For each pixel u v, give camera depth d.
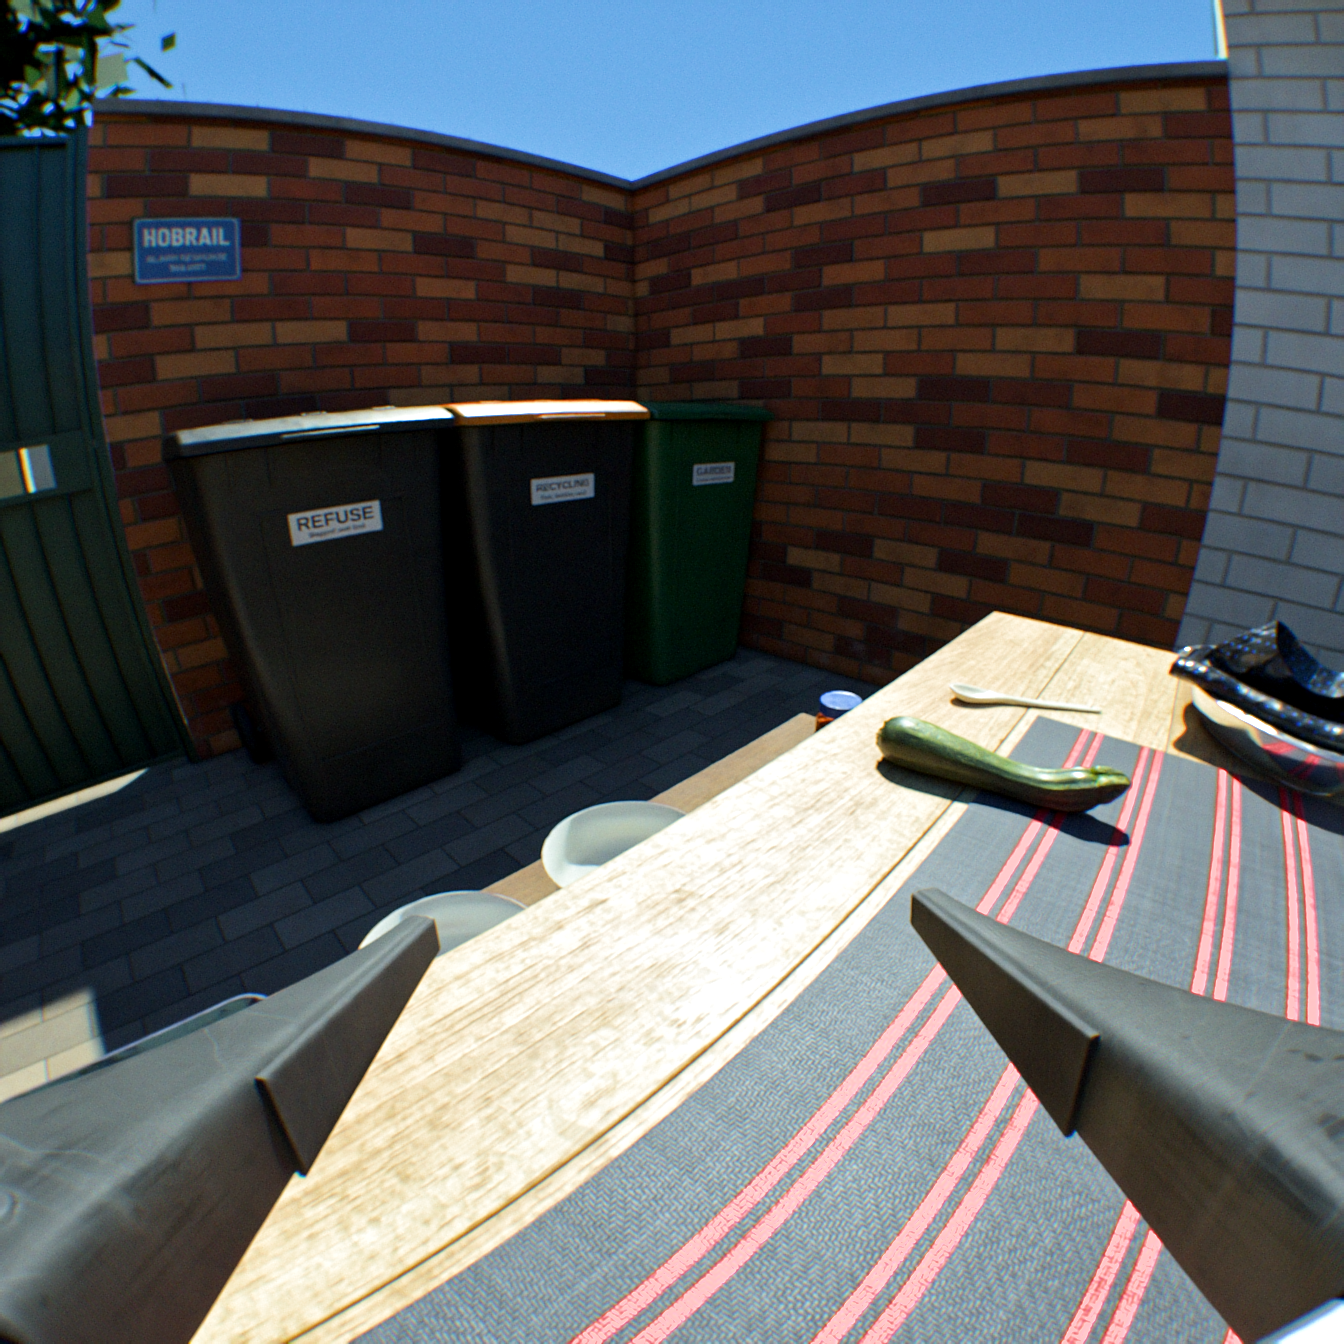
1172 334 1.190
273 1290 0.110
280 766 1.521
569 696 1.869
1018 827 0.351
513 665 1.672
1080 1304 0.105
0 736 1.184
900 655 2.084
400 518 1.286
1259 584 1.244
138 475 1.309
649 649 2.135
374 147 1.394
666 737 1.855
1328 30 0.561
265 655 1.159
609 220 2.093
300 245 1.388
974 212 1.380
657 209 2.071
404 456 1.238
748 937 0.282
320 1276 0.118
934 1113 0.185
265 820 1.397
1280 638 0.427
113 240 1.023
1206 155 0.923
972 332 1.539
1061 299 1.342
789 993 0.249
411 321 1.735
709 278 2.050
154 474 1.341
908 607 2.004
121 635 1.406
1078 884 0.298
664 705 2.061
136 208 1.026
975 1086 0.194
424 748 1.543
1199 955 0.236
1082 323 1.329
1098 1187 0.143
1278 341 1.015
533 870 0.674
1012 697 0.516
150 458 1.319
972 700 0.516
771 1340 0.111
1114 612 1.544
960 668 0.599
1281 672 0.383
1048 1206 0.141
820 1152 0.174
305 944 1.026
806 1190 0.160
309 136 1.248
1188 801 0.359
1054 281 1.329
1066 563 1.599
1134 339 1.256
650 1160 0.173
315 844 1.324
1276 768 0.366
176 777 1.555
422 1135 0.177
